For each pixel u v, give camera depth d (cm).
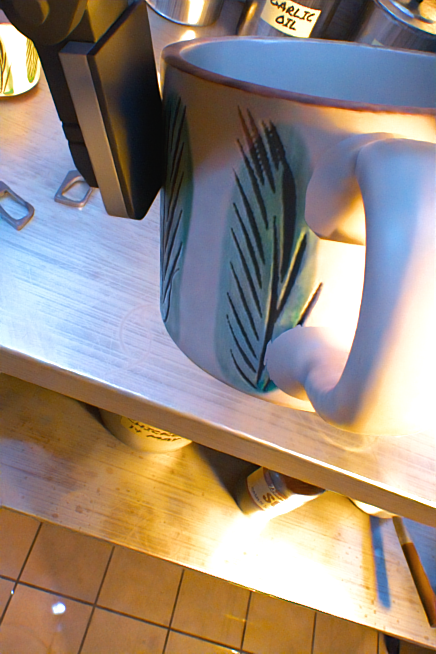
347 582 93.8
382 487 37.7
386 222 6.0
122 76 9.2
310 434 38.0
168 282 12.6
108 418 90.7
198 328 11.8
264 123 8.6
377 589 94.9
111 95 8.9
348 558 96.2
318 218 8.9
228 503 94.5
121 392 35.2
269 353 10.9
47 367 34.6
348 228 8.8
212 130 9.3
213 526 91.5
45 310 36.5
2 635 90.1
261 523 94.5
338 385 7.0
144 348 37.4
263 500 86.4
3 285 36.4
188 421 36.2
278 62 14.6
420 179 6.2
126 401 35.9
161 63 10.6
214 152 9.5
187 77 9.4
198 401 36.5
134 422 82.4
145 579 101.7
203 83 9.1
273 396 11.4
